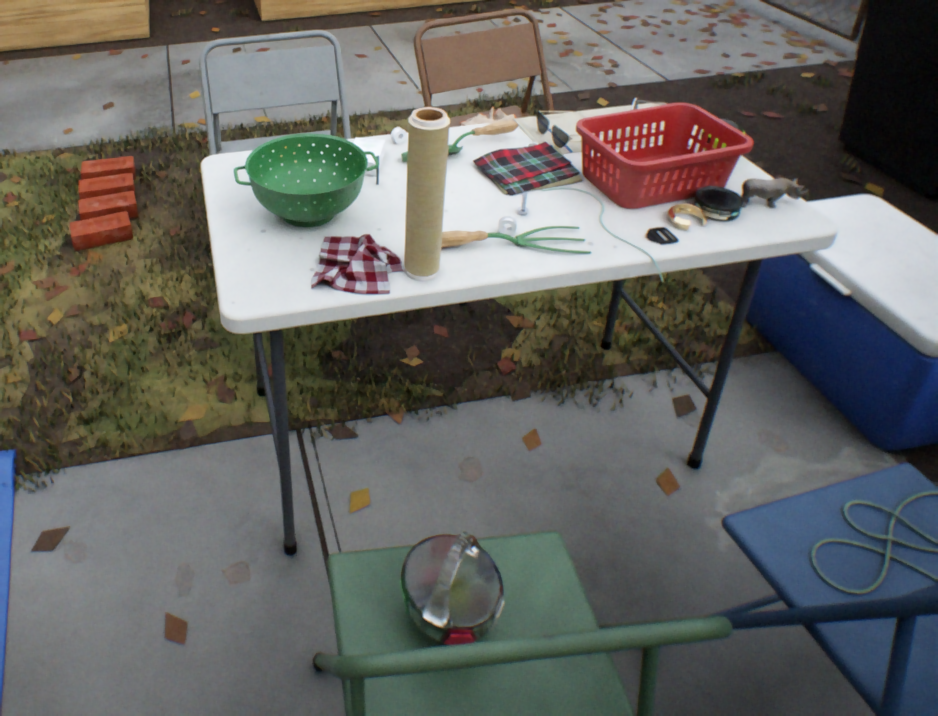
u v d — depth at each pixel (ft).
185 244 9.260
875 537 4.201
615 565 5.654
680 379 7.186
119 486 6.404
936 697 3.543
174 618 5.434
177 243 9.394
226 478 6.432
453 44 8.227
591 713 3.538
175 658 5.207
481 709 3.568
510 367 7.386
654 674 3.294
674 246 4.905
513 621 3.901
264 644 5.264
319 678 5.064
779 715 4.780
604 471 6.352
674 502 6.081
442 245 4.937
